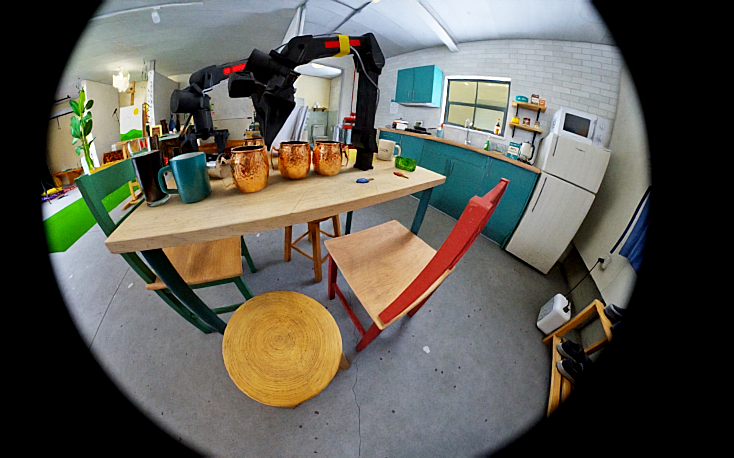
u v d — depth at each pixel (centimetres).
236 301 58.7
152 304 31.4
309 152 38.5
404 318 62.4
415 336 51.8
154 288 19.8
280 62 24.4
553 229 58.6
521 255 83.6
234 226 19.9
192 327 35.0
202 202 22.9
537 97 74.8
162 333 23.4
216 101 305.9
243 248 70.9
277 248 104.7
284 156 35.1
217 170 31.8
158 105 157.6
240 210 23.1
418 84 193.1
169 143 201.3
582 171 35.9
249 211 23.3
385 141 68.0
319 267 81.3
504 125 129.4
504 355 26.9
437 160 169.8
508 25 61.3
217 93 298.3
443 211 175.8
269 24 141.4
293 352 21.1
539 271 67.1
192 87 23.0
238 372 13.3
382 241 61.2
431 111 212.9
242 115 366.3
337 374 35.9
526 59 72.8
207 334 36.0
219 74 29.4
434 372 32.6
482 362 29.1
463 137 177.6
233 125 362.4
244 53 218.3
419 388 27.4
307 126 493.6
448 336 48.0
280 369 16.8
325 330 27.5
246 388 10.9
